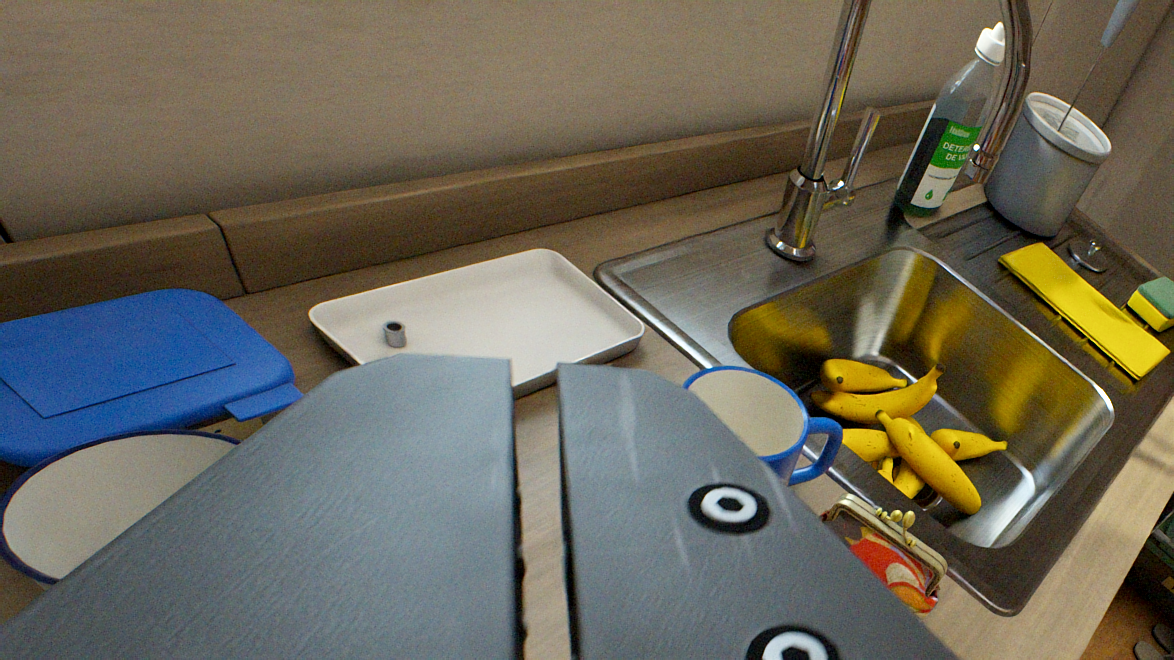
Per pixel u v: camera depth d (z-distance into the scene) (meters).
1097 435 0.784
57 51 0.326
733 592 0.064
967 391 0.886
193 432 0.299
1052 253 0.955
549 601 0.403
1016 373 0.842
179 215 0.403
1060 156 0.892
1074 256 0.992
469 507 0.061
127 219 0.385
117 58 0.343
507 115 0.518
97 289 0.374
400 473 0.062
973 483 0.843
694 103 0.654
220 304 0.373
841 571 0.071
